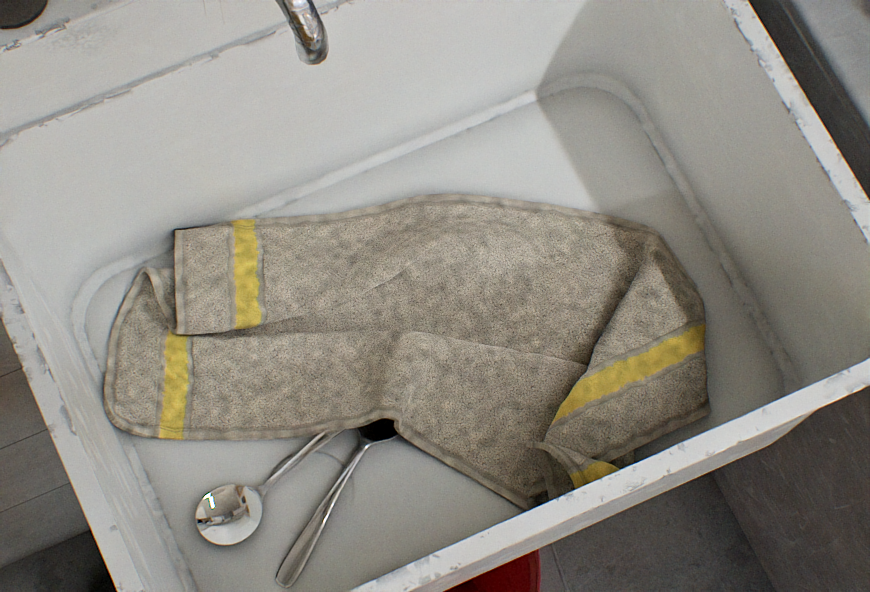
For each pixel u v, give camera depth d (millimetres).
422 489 1685
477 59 1751
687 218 1775
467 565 1461
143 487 1682
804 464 2057
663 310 1713
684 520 2371
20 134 1587
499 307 1731
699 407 1700
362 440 1696
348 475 1683
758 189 1676
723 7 1632
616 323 1706
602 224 1768
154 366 1719
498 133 1805
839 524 2031
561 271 1745
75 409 1542
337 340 1710
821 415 1956
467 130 1807
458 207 1763
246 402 1708
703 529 2367
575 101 1817
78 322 1738
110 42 1543
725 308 1744
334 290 1725
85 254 1728
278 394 1710
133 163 1668
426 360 1690
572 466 1633
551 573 2347
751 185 1684
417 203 1762
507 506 1679
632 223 1768
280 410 1705
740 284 1750
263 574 1658
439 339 1704
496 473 1685
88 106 1595
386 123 1766
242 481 1687
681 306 1719
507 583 2228
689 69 1714
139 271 1757
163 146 1667
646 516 2372
